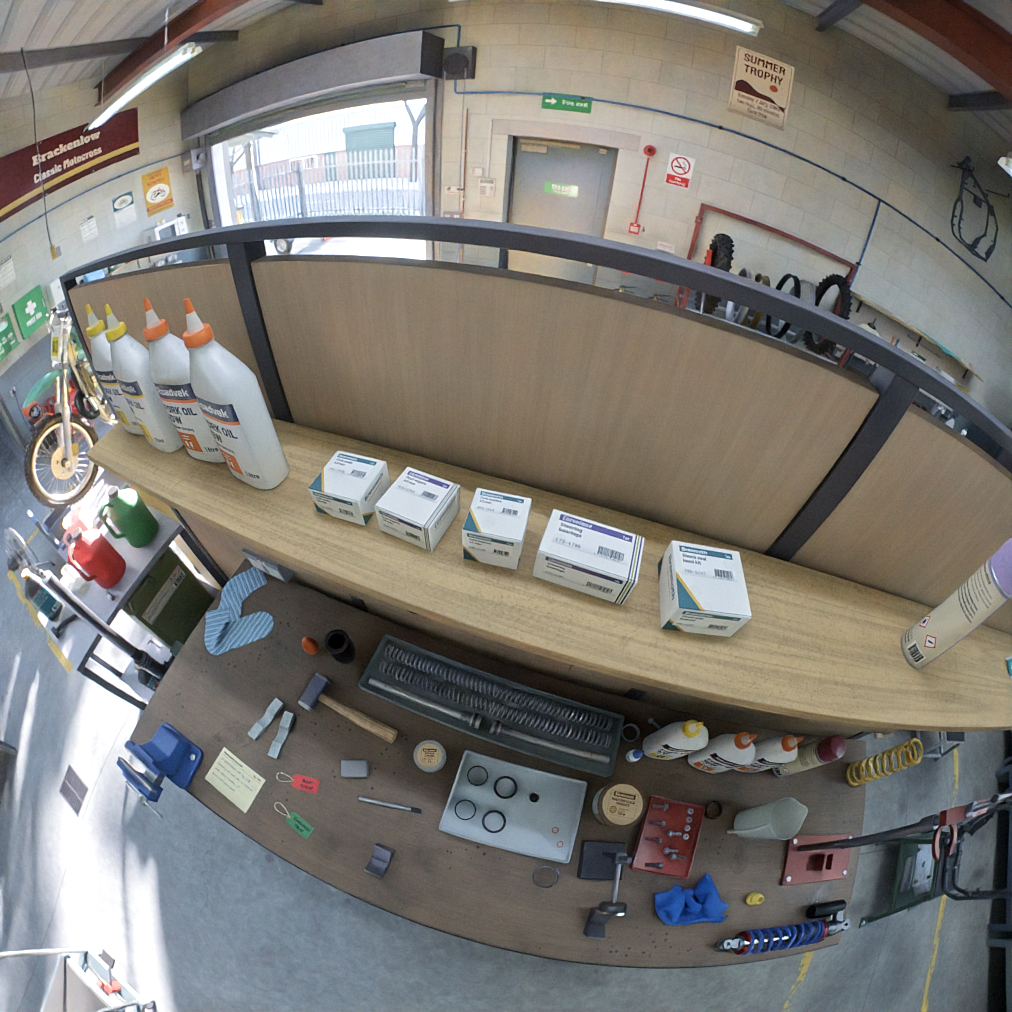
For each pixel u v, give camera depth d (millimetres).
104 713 1386
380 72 1984
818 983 618
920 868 828
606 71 1937
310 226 373
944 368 2378
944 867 632
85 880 667
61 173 1366
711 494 484
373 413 567
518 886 670
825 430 368
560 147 2641
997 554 262
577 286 373
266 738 830
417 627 1110
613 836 752
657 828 759
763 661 403
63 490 2348
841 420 352
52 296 2031
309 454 573
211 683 894
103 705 1412
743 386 373
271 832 678
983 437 2520
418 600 433
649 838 737
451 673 1004
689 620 406
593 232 3147
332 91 2253
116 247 2677
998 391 2114
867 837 472
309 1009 667
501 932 591
